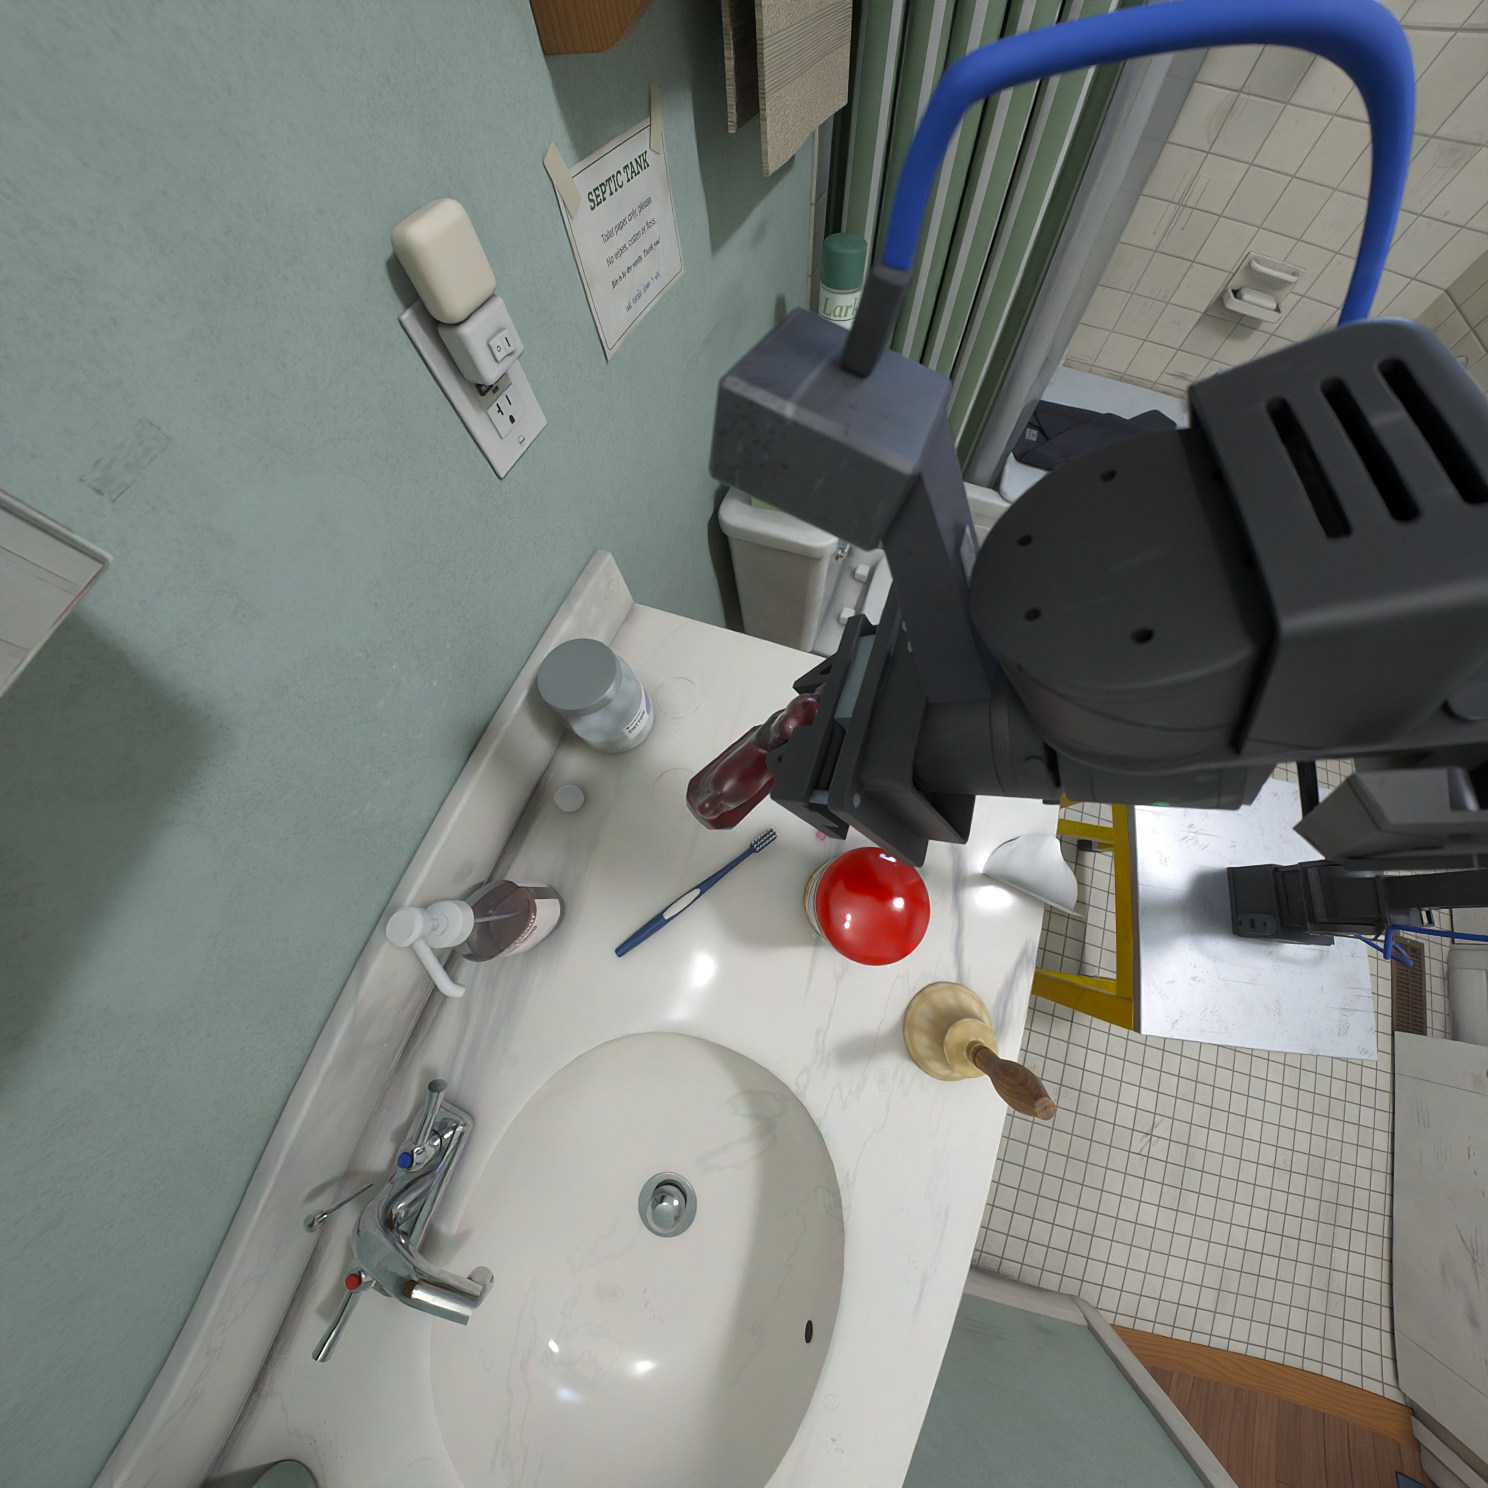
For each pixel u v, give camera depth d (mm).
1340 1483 698
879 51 489
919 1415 281
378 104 176
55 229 113
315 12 143
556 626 440
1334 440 53
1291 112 747
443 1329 318
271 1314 291
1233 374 65
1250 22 51
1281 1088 995
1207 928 565
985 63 51
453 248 213
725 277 533
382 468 251
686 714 501
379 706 299
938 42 467
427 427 267
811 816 170
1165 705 72
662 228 396
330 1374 289
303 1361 292
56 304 119
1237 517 66
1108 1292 864
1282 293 1008
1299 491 55
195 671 195
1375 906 392
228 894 235
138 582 166
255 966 259
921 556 103
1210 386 67
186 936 217
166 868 202
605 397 413
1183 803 117
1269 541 56
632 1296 408
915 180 63
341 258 192
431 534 296
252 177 150
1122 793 123
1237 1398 759
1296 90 719
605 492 463
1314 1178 913
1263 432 60
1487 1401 651
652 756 484
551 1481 291
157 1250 221
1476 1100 796
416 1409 283
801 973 406
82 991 175
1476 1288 697
